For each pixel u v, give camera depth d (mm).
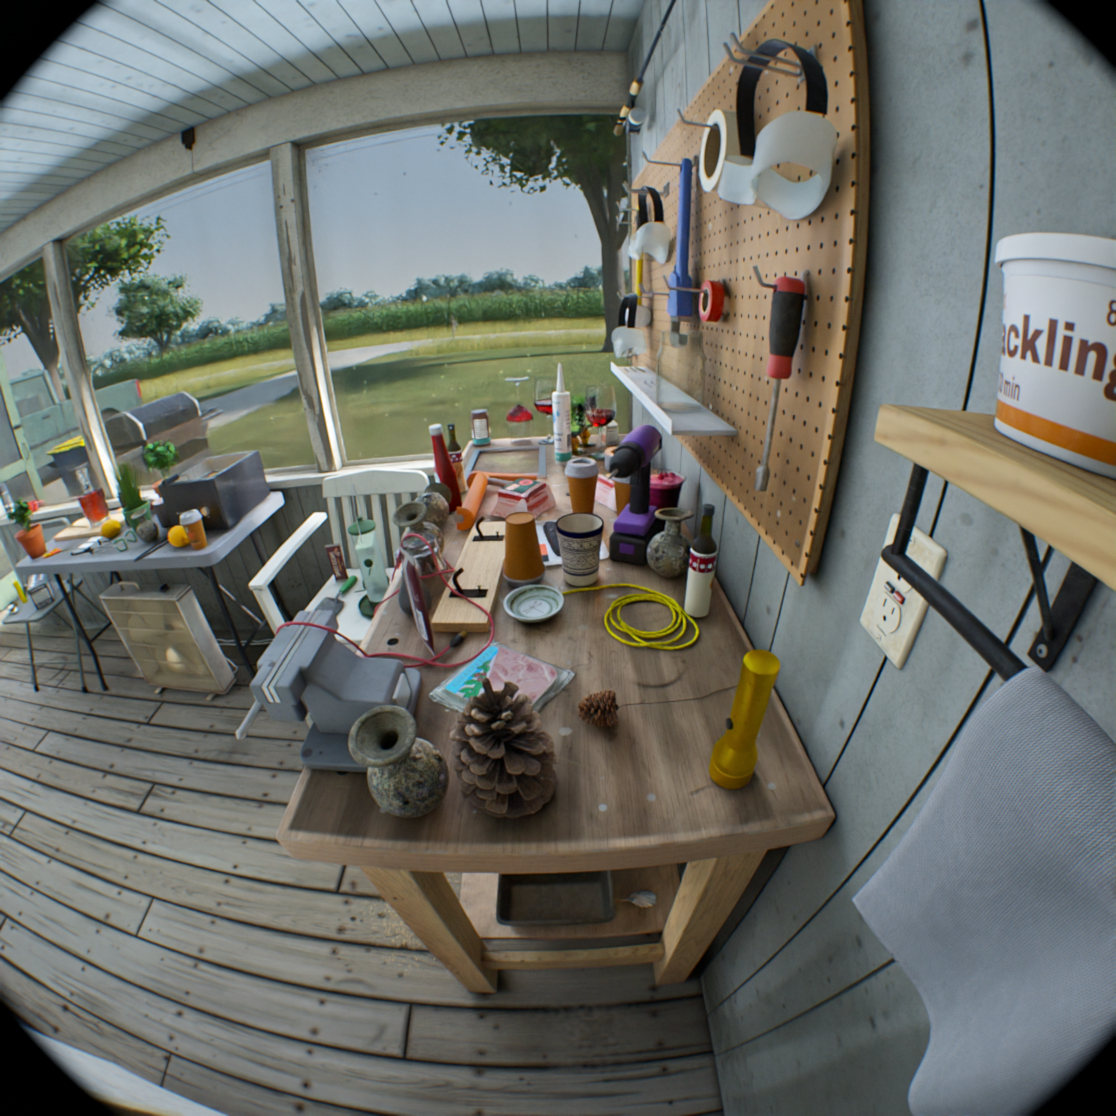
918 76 203
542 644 695
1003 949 102
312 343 1533
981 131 175
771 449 537
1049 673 196
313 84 1059
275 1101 548
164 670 1655
